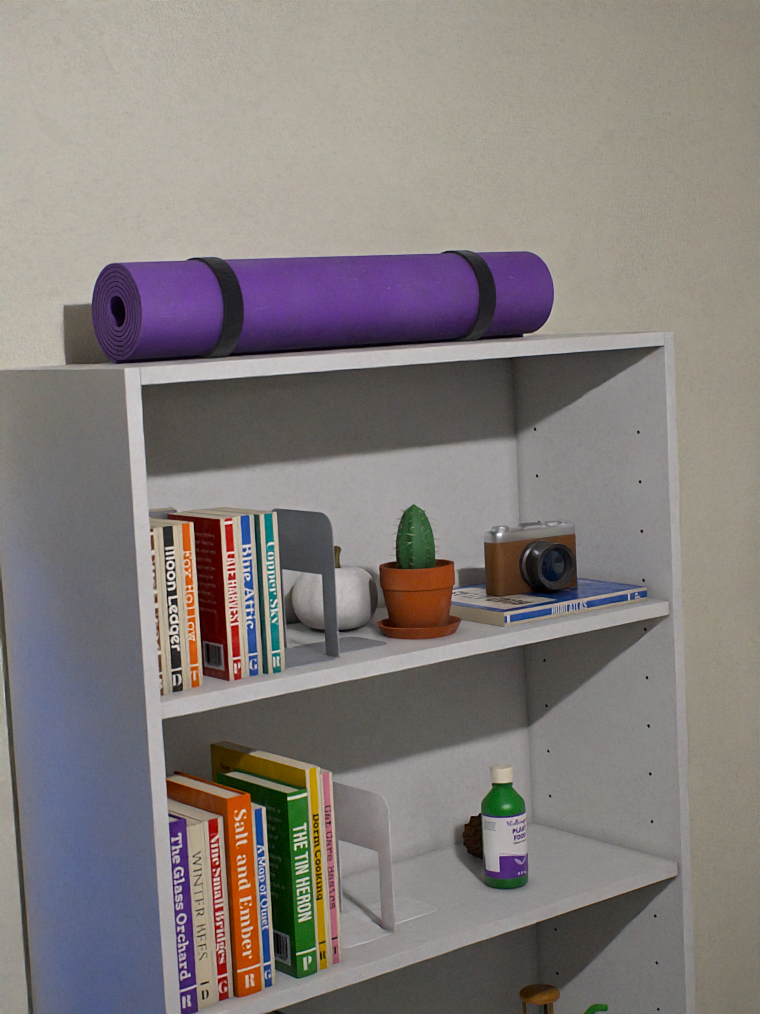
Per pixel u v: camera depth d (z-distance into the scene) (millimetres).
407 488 2429
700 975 2894
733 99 2837
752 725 2941
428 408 2445
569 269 2638
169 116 2212
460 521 2490
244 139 2281
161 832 1884
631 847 2451
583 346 2223
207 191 2251
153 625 1866
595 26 2646
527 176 2579
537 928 2616
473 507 2503
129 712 1893
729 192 2842
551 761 2557
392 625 2195
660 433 2333
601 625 2276
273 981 2018
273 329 2089
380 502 2402
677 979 2410
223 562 1961
